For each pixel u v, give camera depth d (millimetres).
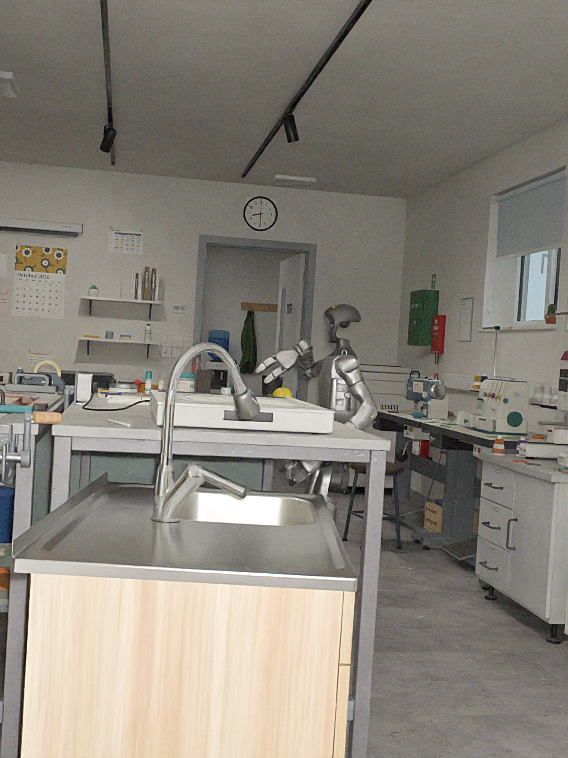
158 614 1328
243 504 2081
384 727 2803
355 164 6917
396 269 8244
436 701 3047
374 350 8238
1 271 7671
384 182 7542
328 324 8158
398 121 5607
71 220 7751
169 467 1699
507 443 4562
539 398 5071
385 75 4722
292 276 8506
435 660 3469
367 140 6140
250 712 1334
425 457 7146
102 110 5785
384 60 4488
